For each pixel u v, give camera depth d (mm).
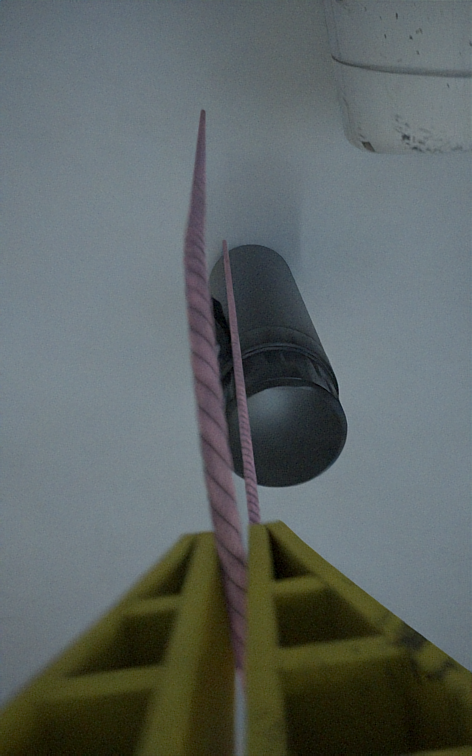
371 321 531
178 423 571
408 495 621
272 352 309
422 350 546
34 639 696
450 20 194
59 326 522
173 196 476
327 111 453
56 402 556
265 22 425
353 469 603
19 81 436
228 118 452
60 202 475
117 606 51
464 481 615
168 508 617
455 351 548
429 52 203
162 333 529
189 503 615
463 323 535
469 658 740
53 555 640
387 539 647
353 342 540
